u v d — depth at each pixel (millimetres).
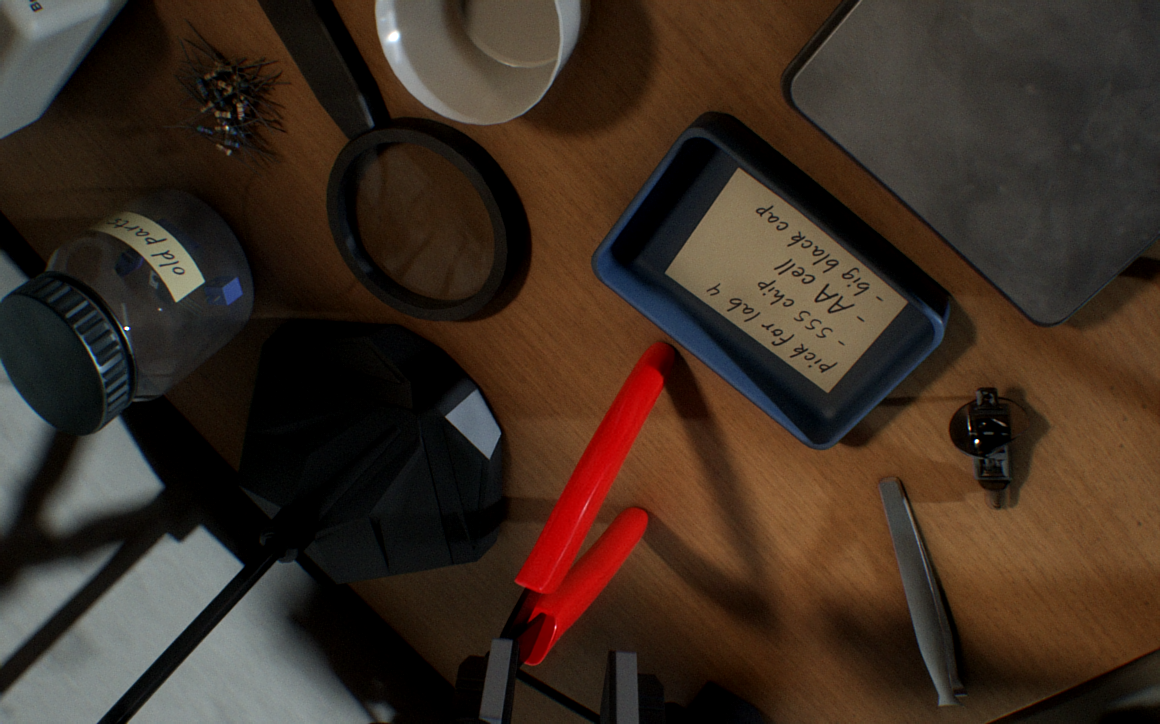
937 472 354
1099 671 366
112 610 446
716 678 440
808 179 323
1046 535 349
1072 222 272
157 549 474
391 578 488
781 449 373
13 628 413
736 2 305
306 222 406
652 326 370
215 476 512
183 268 395
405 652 529
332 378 413
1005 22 254
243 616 485
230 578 490
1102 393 318
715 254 344
